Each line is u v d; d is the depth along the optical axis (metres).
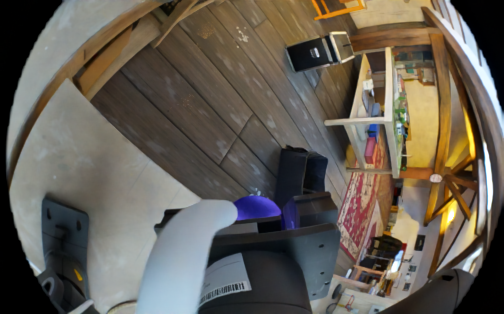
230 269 0.088
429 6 1.848
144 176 0.239
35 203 0.121
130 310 0.202
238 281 0.080
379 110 2.710
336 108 2.434
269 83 1.560
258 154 1.504
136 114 0.900
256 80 1.462
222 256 0.098
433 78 3.166
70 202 0.164
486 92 0.681
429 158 5.238
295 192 1.520
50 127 0.141
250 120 1.439
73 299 0.071
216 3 1.136
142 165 0.237
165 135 1.022
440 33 1.396
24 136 0.151
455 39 1.145
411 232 5.857
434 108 3.835
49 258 0.111
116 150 0.211
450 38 1.218
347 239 3.007
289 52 1.678
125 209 0.220
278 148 1.657
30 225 0.107
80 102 0.170
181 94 1.070
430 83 3.332
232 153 1.341
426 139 4.782
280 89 1.654
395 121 1.750
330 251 0.101
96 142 0.191
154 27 0.749
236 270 0.086
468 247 1.329
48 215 0.135
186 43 1.050
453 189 3.020
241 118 1.382
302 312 0.069
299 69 1.721
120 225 0.213
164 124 1.013
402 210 6.436
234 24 1.284
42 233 0.118
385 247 3.917
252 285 0.077
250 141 1.446
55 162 0.149
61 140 0.155
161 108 0.994
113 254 0.201
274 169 1.633
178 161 1.083
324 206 0.121
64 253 0.135
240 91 1.363
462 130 3.505
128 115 0.869
